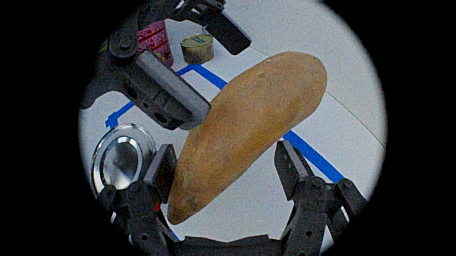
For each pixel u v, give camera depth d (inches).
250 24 16.08
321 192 2.20
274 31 14.41
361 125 11.75
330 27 9.21
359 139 10.79
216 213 7.90
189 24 19.10
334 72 11.99
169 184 3.35
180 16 3.54
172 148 3.84
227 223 7.56
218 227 7.40
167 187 3.20
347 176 8.90
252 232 7.22
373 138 10.83
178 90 2.00
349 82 11.12
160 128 11.17
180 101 2.14
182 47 14.61
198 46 14.11
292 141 10.71
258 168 9.58
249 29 16.79
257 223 7.55
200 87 13.81
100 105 12.83
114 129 5.66
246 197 8.50
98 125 11.20
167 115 2.03
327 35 10.04
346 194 2.01
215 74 14.97
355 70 9.82
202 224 7.45
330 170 9.30
